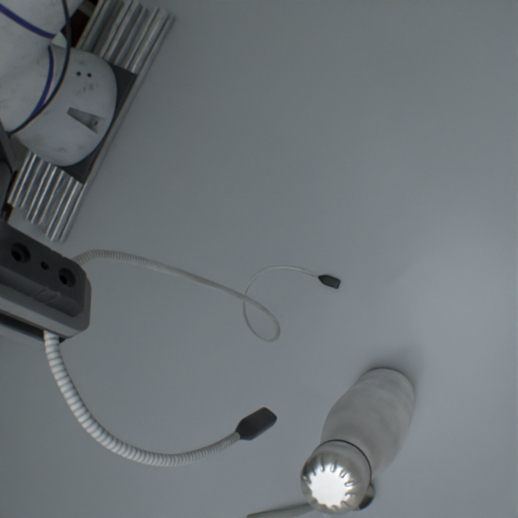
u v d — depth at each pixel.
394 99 0.511
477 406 0.446
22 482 0.739
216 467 0.573
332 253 0.530
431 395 0.467
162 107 0.661
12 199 0.765
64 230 0.715
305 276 0.542
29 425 0.739
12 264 0.105
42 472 0.718
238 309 0.578
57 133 0.616
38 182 0.729
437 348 0.469
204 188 0.615
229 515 0.559
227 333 0.582
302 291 0.542
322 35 0.557
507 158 0.452
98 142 0.662
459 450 0.449
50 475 0.709
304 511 0.500
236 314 0.578
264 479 0.542
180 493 0.594
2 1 0.436
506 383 0.435
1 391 0.780
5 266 0.103
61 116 0.600
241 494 0.554
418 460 0.466
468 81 0.475
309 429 0.524
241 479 0.556
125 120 0.692
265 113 0.584
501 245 0.449
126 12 0.680
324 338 0.526
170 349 0.619
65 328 0.123
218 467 0.572
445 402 0.460
